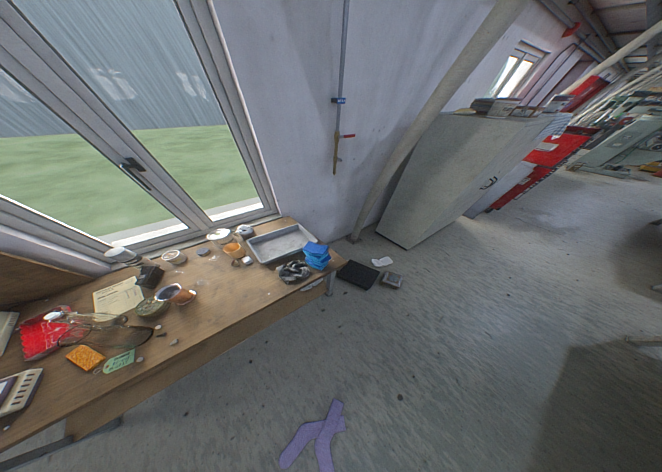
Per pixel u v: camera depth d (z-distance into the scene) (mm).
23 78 402
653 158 3533
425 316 1373
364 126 999
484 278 1672
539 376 1101
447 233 2187
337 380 1057
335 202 1422
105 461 809
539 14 1107
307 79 672
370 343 1216
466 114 971
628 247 2082
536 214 2598
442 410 971
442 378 1079
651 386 1079
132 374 519
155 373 906
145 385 870
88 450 831
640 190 3395
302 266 832
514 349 1214
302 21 548
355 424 921
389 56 780
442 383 1061
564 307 1466
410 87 973
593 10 1378
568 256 1935
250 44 524
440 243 2039
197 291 731
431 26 784
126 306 673
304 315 1352
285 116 727
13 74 393
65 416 460
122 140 559
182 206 806
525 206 2775
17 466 594
